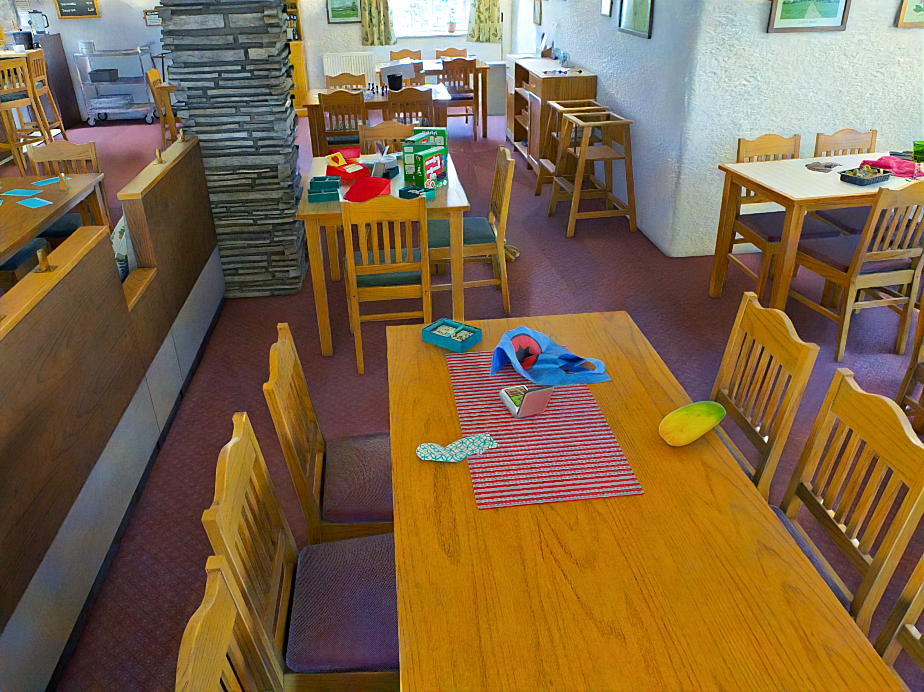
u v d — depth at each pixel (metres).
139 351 2.722
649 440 1.661
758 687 1.094
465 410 1.786
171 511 2.610
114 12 9.010
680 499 1.477
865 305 3.360
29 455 1.872
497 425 1.725
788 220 3.364
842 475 1.698
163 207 3.129
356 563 1.722
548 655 1.153
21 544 1.805
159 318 2.976
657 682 1.106
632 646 1.165
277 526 1.741
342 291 4.334
